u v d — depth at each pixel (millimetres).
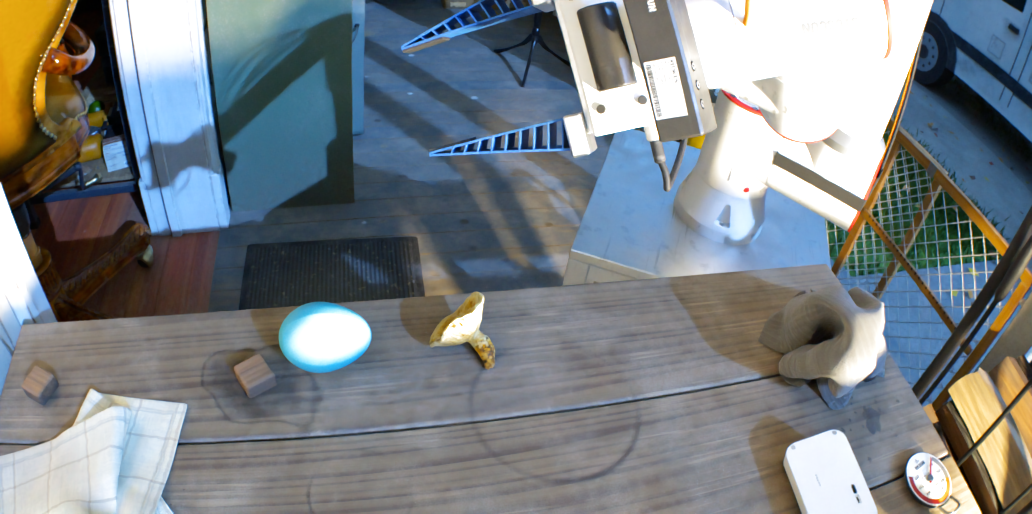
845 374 504
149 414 481
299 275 1714
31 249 1213
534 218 2010
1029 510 614
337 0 1520
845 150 740
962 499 488
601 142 2397
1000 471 872
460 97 2538
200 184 1694
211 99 1674
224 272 1697
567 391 558
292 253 1773
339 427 505
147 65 1399
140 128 1522
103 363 512
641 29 319
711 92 2544
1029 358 1165
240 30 1504
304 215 1908
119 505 406
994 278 710
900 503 487
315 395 525
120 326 546
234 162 1771
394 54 2791
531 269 1839
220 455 468
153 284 1629
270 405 511
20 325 557
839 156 750
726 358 604
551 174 2199
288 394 522
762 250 933
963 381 1009
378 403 527
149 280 1638
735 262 904
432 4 3321
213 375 524
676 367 590
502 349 585
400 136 2279
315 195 1921
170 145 1584
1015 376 1008
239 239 1801
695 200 934
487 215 1996
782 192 852
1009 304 1191
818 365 523
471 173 2152
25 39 819
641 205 977
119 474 433
